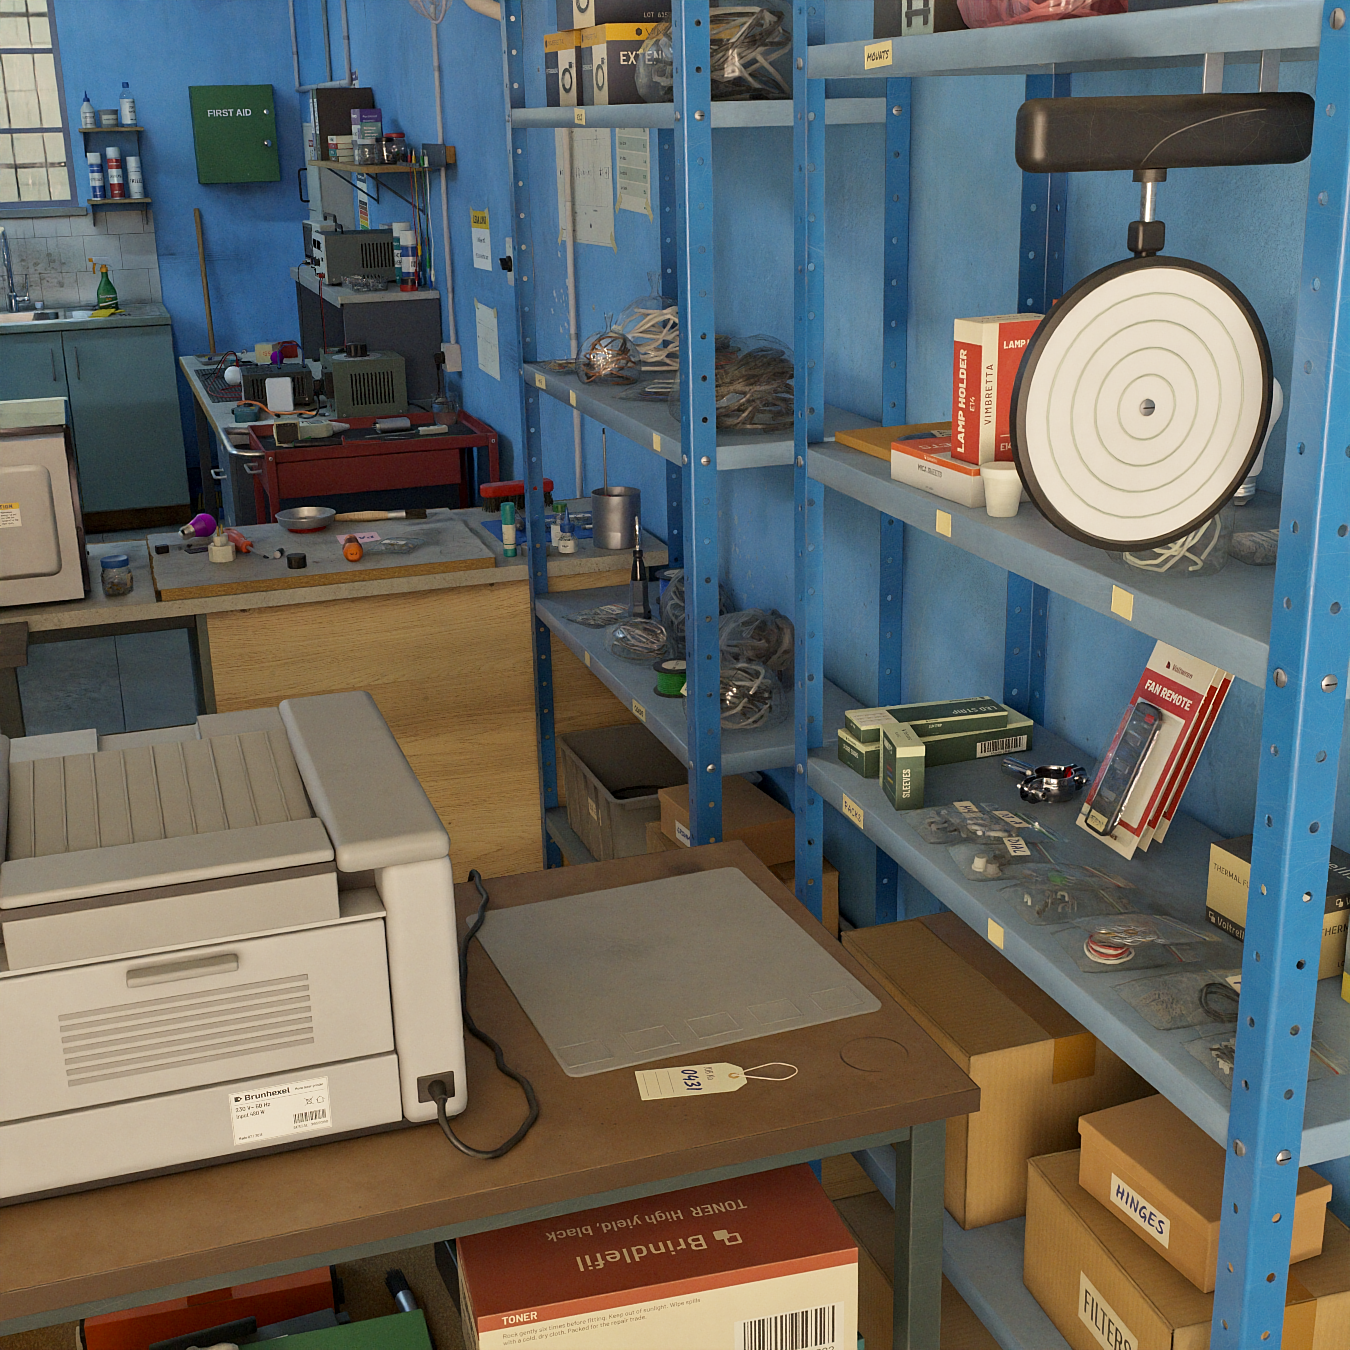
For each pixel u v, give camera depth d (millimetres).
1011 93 1985
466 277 4849
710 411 2204
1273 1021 1193
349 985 1345
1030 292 1919
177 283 7739
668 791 2730
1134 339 1171
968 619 2238
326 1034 1350
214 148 7498
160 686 5350
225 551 3144
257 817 1447
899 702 2412
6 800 1443
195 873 1281
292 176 7764
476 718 3239
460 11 4534
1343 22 1009
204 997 1310
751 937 1713
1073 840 1727
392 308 5188
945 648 2311
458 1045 1391
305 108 7520
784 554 2820
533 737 3287
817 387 1871
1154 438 1197
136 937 1280
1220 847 1519
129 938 1279
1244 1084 1233
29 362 7073
